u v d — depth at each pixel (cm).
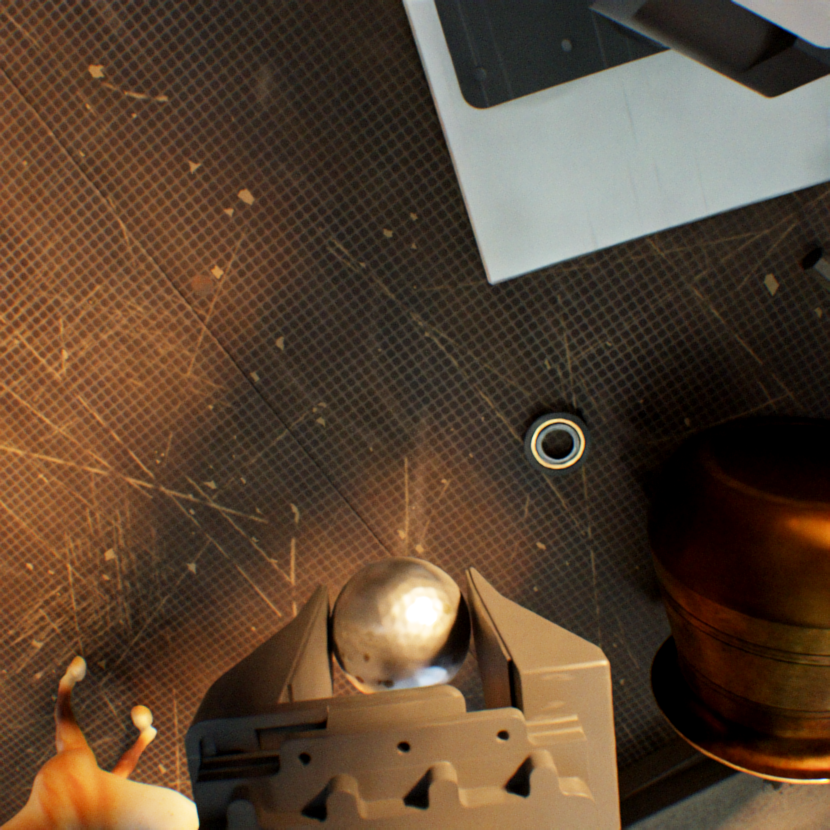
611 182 37.8
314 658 21.9
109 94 38.0
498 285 40.6
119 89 37.9
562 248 38.8
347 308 41.1
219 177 39.2
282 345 41.7
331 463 43.7
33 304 41.2
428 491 44.1
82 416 43.1
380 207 39.5
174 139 38.6
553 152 37.5
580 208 38.2
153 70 37.7
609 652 47.0
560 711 18.3
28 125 38.5
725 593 32.9
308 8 36.8
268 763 16.7
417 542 45.0
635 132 37.1
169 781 50.5
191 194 39.4
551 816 16.1
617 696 48.0
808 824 45.4
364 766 16.4
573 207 38.2
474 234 38.8
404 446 43.3
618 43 35.0
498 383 42.2
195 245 40.2
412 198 39.4
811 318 40.8
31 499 44.6
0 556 45.7
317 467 43.8
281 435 43.2
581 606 46.1
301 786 16.4
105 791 39.3
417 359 41.8
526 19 34.8
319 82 37.8
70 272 40.7
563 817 16.1
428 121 38.3
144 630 47.1
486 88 35.7
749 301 40.6
